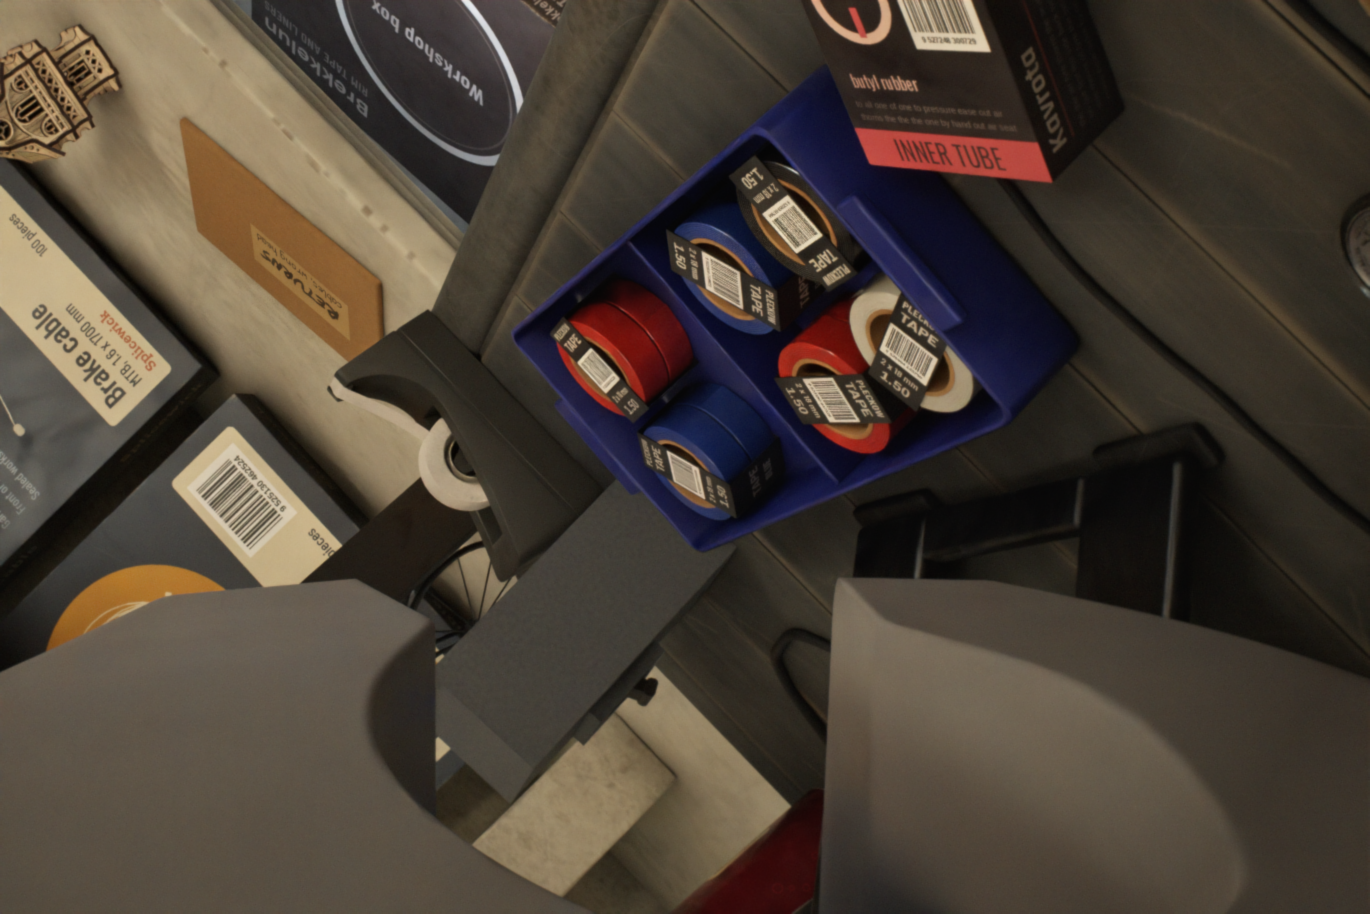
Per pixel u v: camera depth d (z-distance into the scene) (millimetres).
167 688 106
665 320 952
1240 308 676
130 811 87
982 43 627
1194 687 103
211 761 93
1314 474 698
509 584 1541
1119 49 645
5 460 1692
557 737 1008
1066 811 105
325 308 1454
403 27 1648
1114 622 124
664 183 900
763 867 1134
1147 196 678
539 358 1001
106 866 81
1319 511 708
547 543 1129
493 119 1631
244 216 1462
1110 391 756
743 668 1156
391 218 1324
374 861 82
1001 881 111
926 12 638
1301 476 697
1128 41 640
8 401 1701
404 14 1633
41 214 1726
